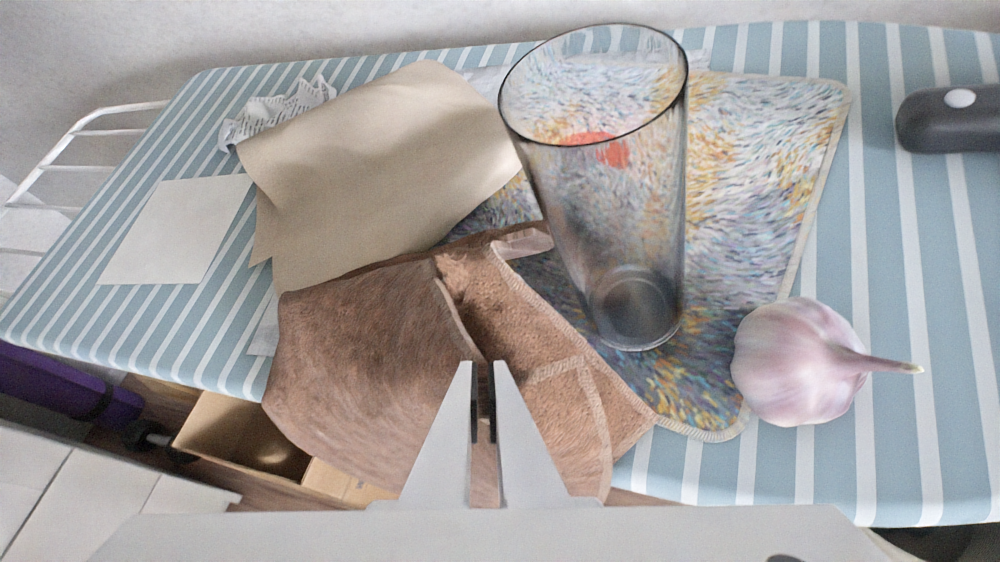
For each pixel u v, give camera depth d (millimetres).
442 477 124
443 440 141
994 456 221
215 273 422
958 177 290
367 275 310
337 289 312
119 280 452
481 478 288
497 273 247
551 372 215
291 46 664
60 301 460
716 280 295
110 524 979
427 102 421
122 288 445
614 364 286
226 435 994
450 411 158
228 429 997
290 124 426
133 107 652
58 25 752
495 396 173
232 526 87
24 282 491
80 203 1316
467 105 414
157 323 410
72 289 465
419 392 242
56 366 1314
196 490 1136
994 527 801
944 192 287
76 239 505
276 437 1104
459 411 158
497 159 356
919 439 231
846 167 312
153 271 445
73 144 1054
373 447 312
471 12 552
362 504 955
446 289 259
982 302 253
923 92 291
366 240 361
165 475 1069
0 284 1316
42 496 877
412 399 248
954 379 239
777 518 88
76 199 1301
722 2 474
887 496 224
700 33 411
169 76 783
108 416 1431
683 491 248
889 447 233
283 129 423
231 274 416
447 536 84
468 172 356
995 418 227
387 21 591
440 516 89
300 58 677
